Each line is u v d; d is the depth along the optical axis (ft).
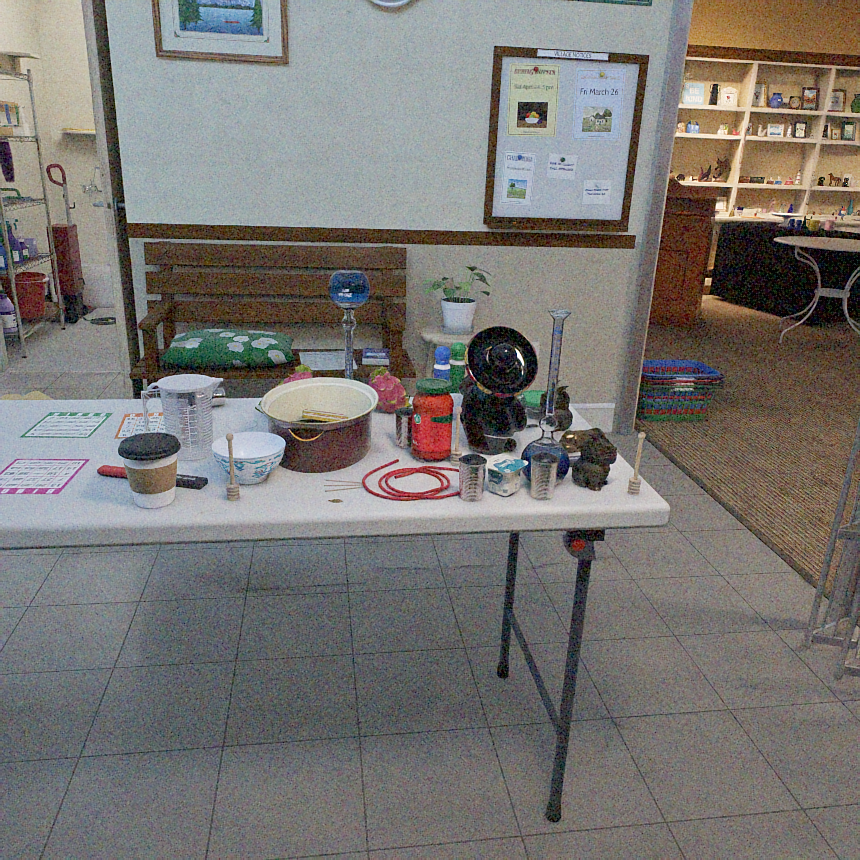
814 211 25.808
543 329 11.533
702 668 6.634
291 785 5.249
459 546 8.527
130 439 3.774
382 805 5.118
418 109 10.189
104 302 19.799
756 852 4.880
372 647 6.738
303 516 3.796
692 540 8.873
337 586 7.654
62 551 8.097
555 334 3.988
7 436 4.633
